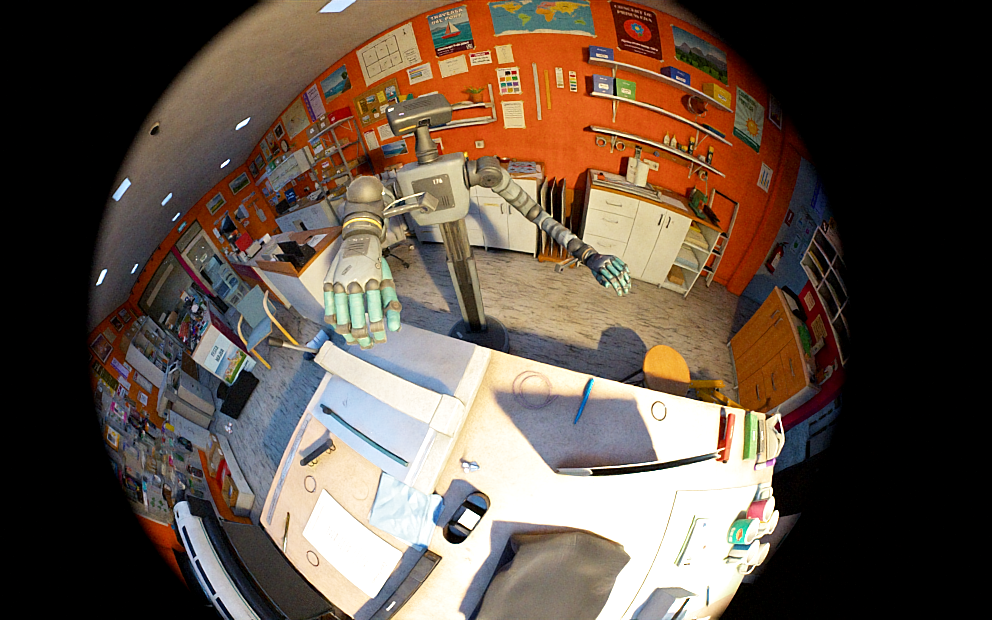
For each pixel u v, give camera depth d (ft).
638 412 1.482
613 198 4.480
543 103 4.295
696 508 0.738
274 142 7.518
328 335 7.003
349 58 3.478
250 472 4.066
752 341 2.622
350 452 1.703
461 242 3.228
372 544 1.149
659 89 2.028
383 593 0.837
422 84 4.647
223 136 2.947
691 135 2.509
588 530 1.037
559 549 0.891
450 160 1.843
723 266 4.731
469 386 1.775
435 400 1.497
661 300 5.504
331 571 0.922
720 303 4.804
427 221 2.388
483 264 7.646
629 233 4.992
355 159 7.702
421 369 1.926
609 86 2.559
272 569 1.343
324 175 8.055
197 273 8.631
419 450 1.512
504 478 1.440
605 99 3.317
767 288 3.315
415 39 2.963
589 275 6.587
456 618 0.678
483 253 8.022
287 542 1.040
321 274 4.795
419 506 1.351
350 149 7.701
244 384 5.645
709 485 0.806
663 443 1.250
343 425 1.658
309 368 6.292
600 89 2.764
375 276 0.778
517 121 5.132
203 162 3.130
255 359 7.136
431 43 3.118
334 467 1.617
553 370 1.890
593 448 1.426
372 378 1.676
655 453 1.230
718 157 2.303
